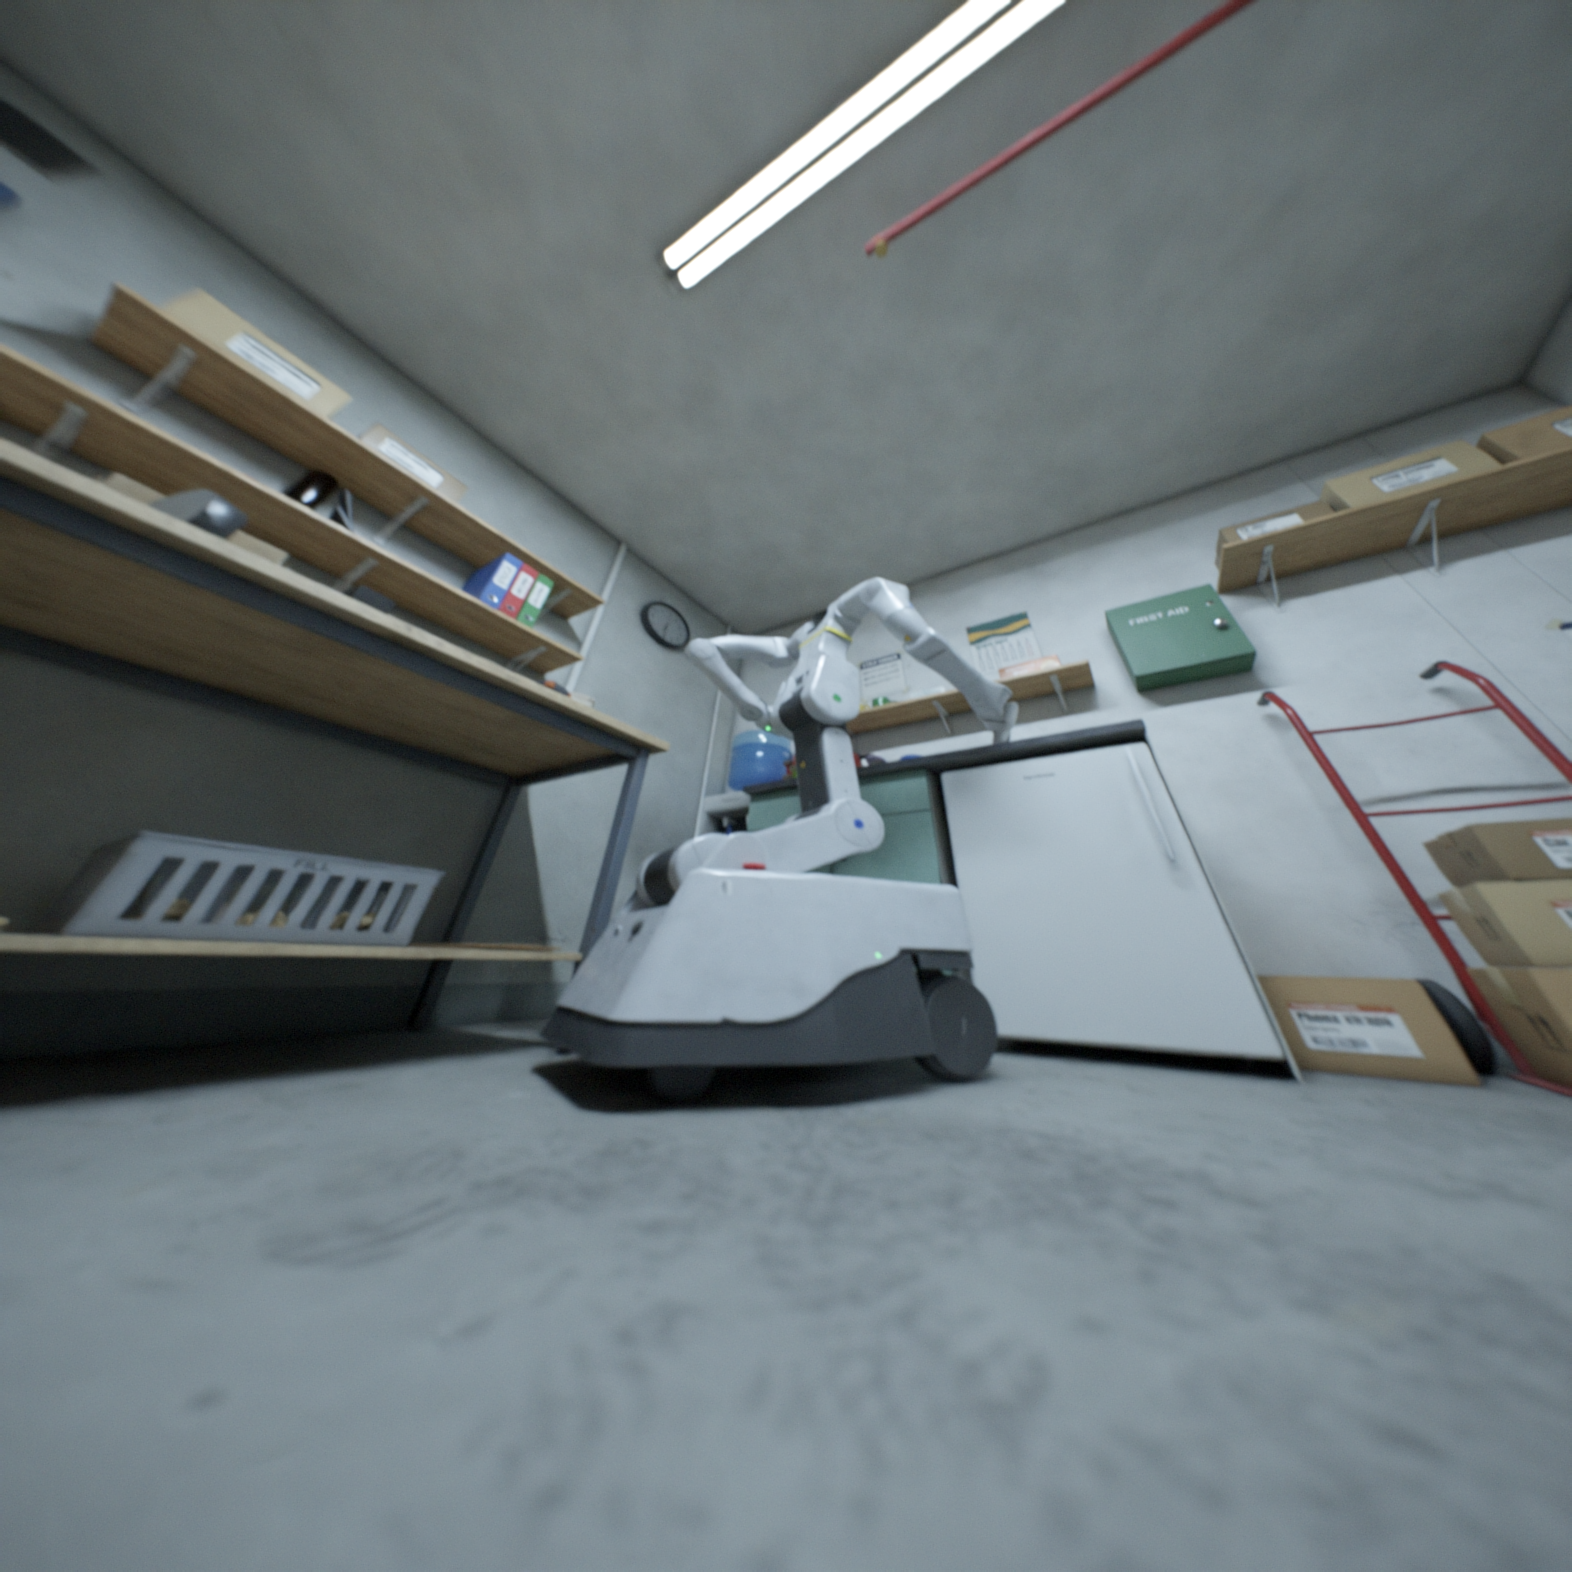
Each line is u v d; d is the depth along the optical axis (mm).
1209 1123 620
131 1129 520
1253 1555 161
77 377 1131
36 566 775
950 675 1356
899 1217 372
